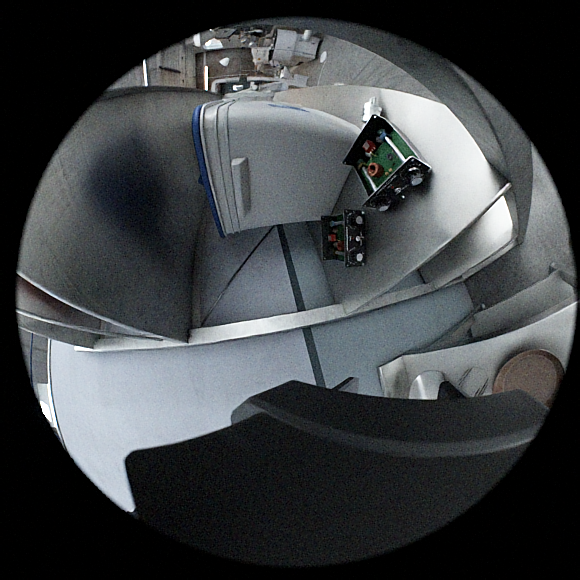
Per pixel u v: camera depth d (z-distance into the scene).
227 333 0.311
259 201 0.261
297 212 0.316
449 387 0.052
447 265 0.405
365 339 0.401
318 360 0.362
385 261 0.220
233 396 0.297
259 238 0.484
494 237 0.211
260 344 0.358
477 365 0.157
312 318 0.354
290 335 0.378
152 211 0.182
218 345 0.339
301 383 0.057
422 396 0.279
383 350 0.395
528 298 0.171
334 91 0.158
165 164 0.188
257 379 0.323
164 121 0.123
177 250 0.290
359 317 0.425
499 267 0.383
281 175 0.221
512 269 0.306
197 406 0.268
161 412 0.234
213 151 0.145
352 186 0.247
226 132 0.124
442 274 0.432
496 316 0.322
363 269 0.278
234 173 0.172
